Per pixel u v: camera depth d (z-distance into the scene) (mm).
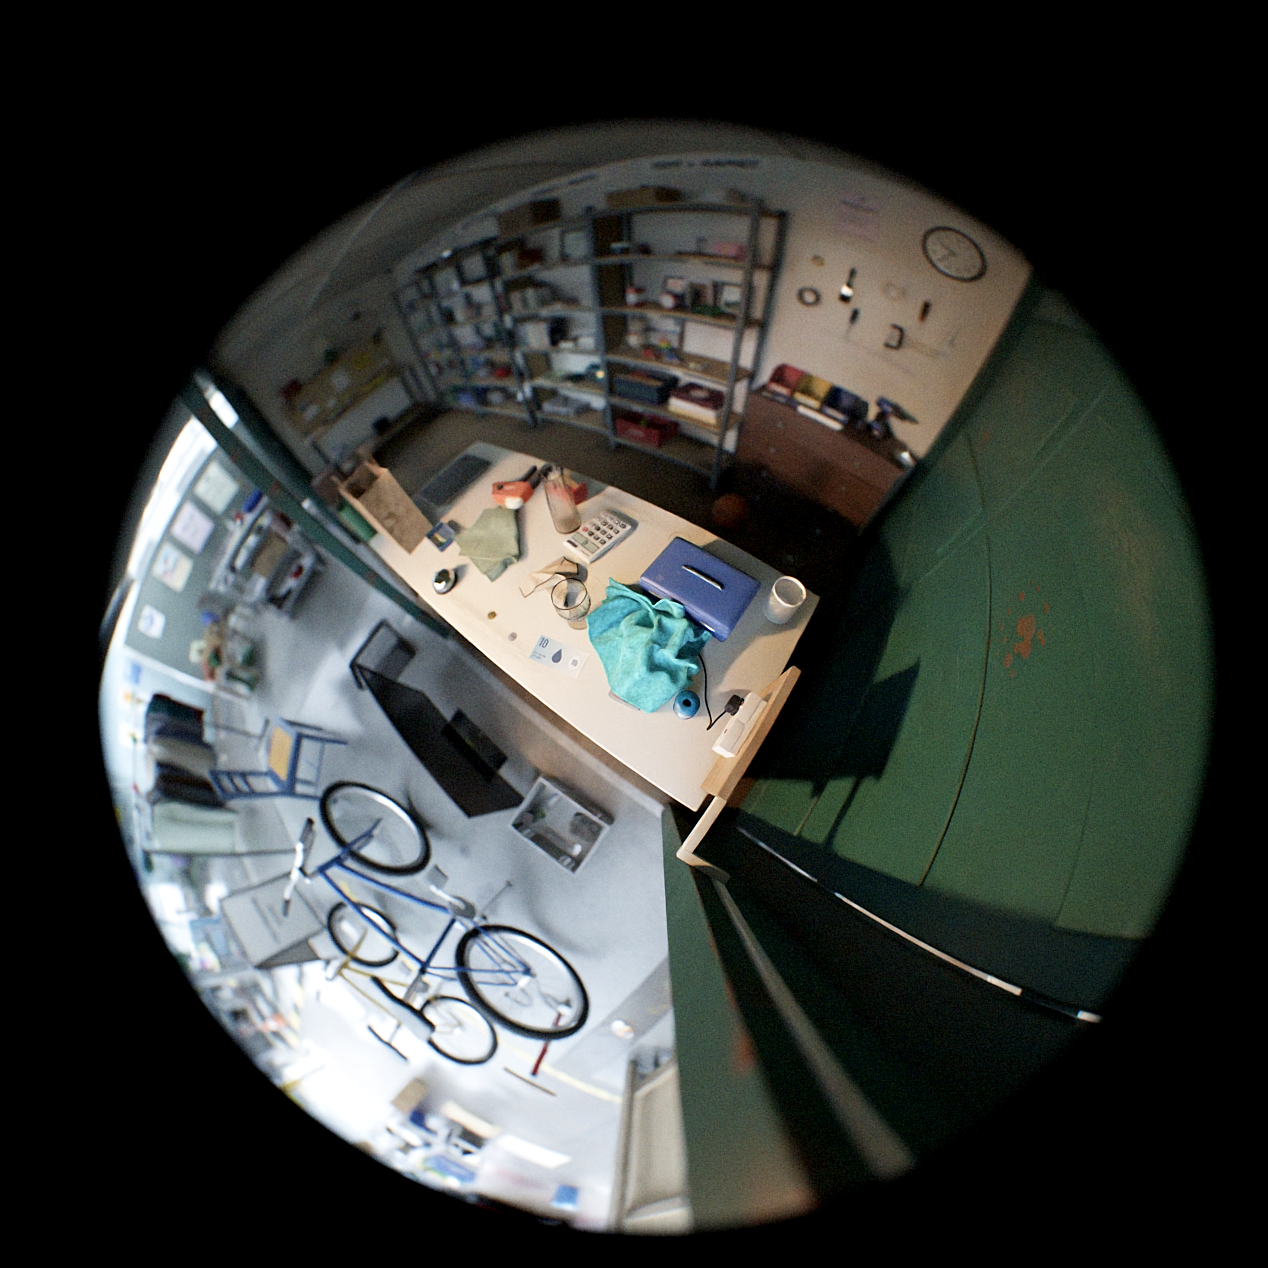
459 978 696
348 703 1624
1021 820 210
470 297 1294
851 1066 91
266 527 1177
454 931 1238
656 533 853
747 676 731
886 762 597
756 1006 145
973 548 573
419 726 1186
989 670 406
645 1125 485
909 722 591
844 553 1958
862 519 1513
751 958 244
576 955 1244
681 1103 77
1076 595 210
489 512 875
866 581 1595
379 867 886
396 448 2562
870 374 992
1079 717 172
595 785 1523
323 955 975
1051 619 267
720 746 521
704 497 2080
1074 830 121
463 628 769
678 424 2028
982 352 445
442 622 1793
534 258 864
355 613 1839
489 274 880
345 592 1905
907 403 994
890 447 1170
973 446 690
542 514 882
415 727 1142
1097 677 147
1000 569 448
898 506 1505
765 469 1655
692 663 691
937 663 583
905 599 957
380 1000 947
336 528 2181
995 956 126
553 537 852
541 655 744
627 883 1378
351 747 1535
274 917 655
